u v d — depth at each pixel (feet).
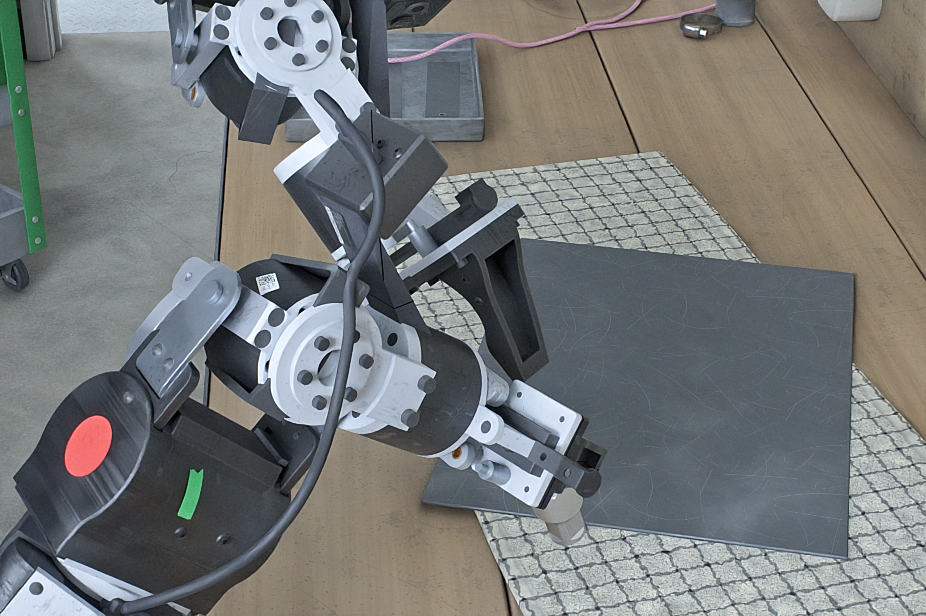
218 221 4.387
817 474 3.429
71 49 12.976
